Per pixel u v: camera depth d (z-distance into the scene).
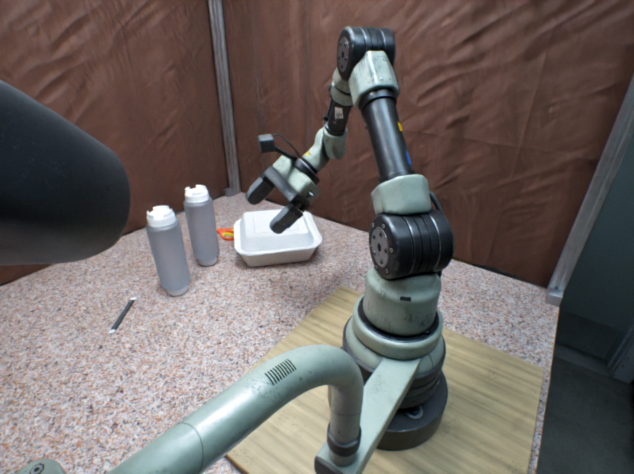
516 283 0.832
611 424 1.437
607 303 1.618
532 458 0.473
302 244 0.869
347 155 0.992
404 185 0.379
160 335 0.670
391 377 0.399
